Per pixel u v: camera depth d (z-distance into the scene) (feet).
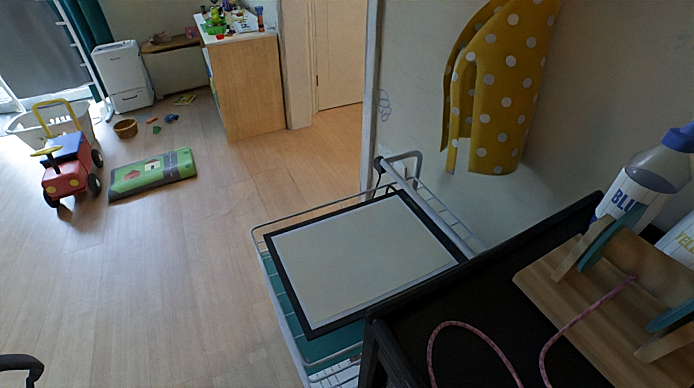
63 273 3.937
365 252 2.070
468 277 1.079
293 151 6.191
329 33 6.341
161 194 5.229
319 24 6.143
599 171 1.440
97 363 3.081
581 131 1.472
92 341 3.259
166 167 5.646
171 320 3.527
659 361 0.782
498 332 0.920
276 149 6.243
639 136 1.235
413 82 2.643
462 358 0.864
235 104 6.033
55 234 4.471
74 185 4.717
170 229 4.632
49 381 2.934
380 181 3.756
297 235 2.174
